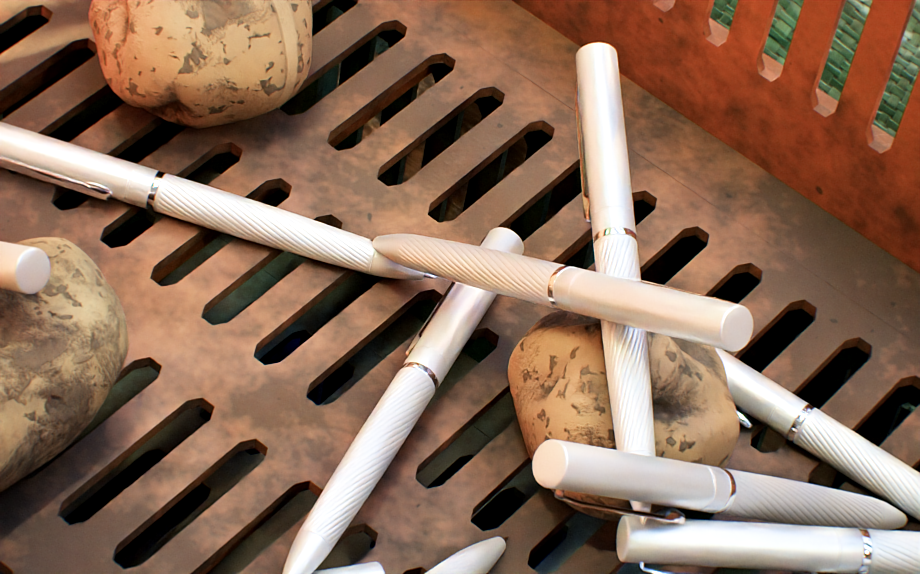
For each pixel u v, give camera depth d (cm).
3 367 63.8
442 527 67.8
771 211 76.4
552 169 76.3
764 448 95.5
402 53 78.5
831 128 74.7
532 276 66.6
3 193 73.1
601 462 60.6
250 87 73.0
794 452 70.9
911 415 72.2
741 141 77.4
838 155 75.1
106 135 75.0
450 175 75.7
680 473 62.6
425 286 72.9
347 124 76.8
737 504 64.2
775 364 72.7
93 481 67.7
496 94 78.3
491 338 72.4
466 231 74.4
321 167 75.2
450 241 69.8
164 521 107.5
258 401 69.7
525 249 74.2
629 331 65.4
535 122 77.5
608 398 65.6
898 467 69.6
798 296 74.4
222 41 72.2
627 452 61.8
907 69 90.4
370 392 70.3
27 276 62.5
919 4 90.4
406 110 77.1
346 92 77.2
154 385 69.6
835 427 70.2
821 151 75.4
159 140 96.7
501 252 68.1
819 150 75.5
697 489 63.0
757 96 75.9
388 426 67.7
